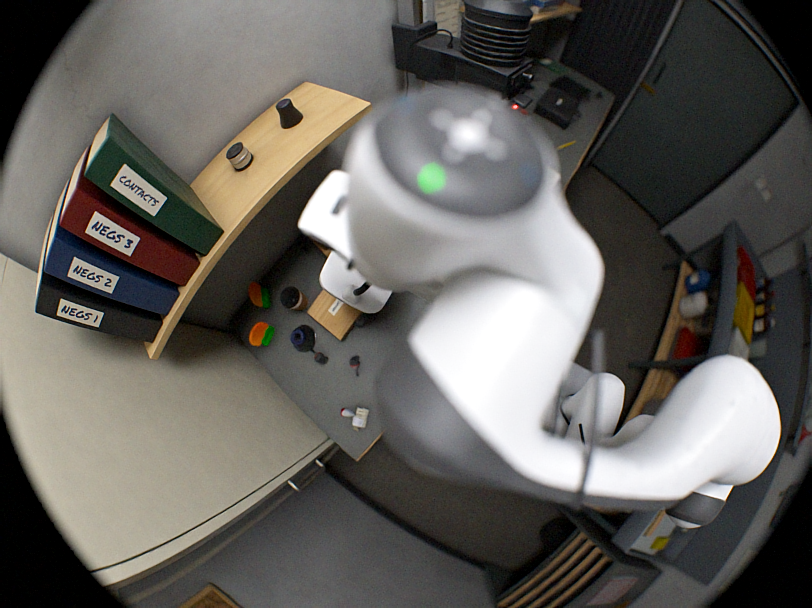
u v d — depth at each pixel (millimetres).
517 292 122
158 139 283
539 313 118
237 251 670
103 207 149
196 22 174
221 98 348
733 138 632
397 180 79
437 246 92
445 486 1382
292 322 794
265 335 740
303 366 755
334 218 210
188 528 154
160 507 143
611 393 421
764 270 753
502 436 107
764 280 685
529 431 111
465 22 367
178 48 188
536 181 82
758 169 529
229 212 381
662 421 125
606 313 1629
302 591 435
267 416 592
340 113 430
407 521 1313
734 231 811
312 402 724
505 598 705
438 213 79
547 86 1089
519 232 87
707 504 85
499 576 1005
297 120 424
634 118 1277
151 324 304
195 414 372
